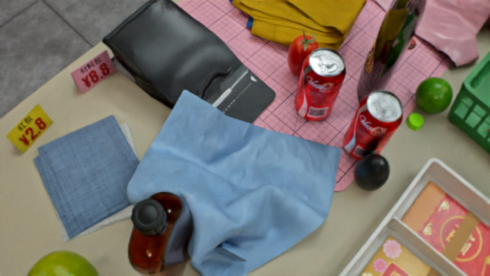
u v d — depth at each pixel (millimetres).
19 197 620
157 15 678
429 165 612
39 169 637
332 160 645
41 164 639
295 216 580
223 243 547
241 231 535
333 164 643
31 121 641
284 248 588
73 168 634
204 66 673
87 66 679
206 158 644
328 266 584
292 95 705
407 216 608
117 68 715
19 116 683
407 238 591
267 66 730
